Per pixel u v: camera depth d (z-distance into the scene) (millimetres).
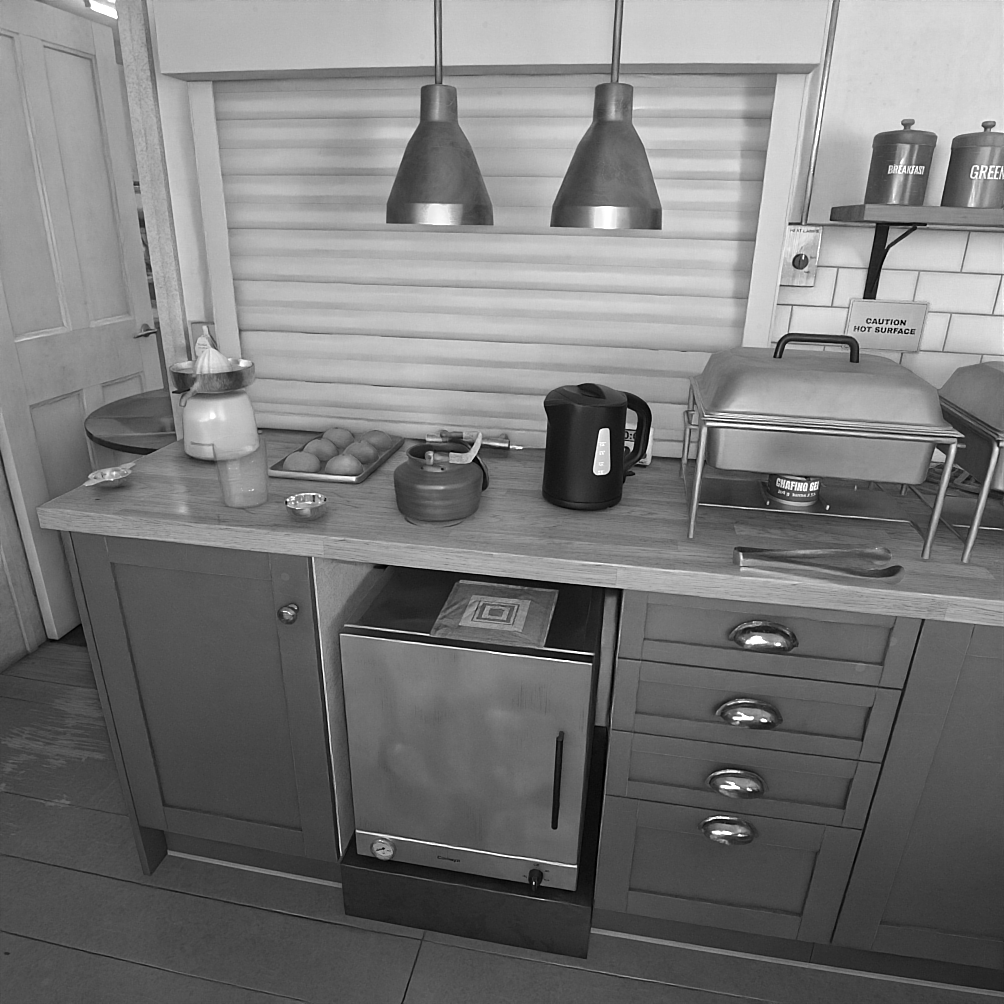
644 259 1425
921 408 1015
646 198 1051
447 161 1079
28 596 2356
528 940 1432
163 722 1404
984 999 1348
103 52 2393
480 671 1226
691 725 1176
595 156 1040
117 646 1342
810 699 1119
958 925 1239
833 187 1359
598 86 1040
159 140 1540
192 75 1356
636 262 1431
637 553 1087
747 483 1289
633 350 1481
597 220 1043
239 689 1335
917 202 1198
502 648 1217
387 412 1619
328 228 1526
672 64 1195
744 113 1325
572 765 1264
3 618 2262
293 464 1371
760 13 1140
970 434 1108
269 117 1481
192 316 1693
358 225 1510
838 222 1379
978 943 1236
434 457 1141
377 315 1557
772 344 1477
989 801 1137
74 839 1665
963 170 1175
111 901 1516
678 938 1445
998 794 1130
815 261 1378
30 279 2207
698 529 1177
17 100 2095
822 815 1195
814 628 1082
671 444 1505
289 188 1506
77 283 2388
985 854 1175
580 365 1506
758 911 1297
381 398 1603
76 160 2340
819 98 1292
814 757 1156
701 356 1459
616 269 1444
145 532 1183
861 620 1056
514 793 1312
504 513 1224
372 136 1447
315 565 1222
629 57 1196
